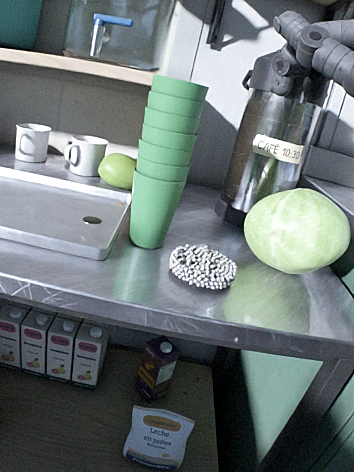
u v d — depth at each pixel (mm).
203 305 415
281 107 606
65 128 903
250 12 779
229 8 777
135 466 760
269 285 498
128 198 676
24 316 900
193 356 1193
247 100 663
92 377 927
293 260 478
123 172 722
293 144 631
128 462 766
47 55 545
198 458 816
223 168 936
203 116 884
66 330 888
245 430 895
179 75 843
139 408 729
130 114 887
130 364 1081
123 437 830
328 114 862
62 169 798
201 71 840
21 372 937
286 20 217
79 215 571
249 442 843
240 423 948
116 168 720
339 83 213
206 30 801
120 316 393
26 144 774
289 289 500
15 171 659
